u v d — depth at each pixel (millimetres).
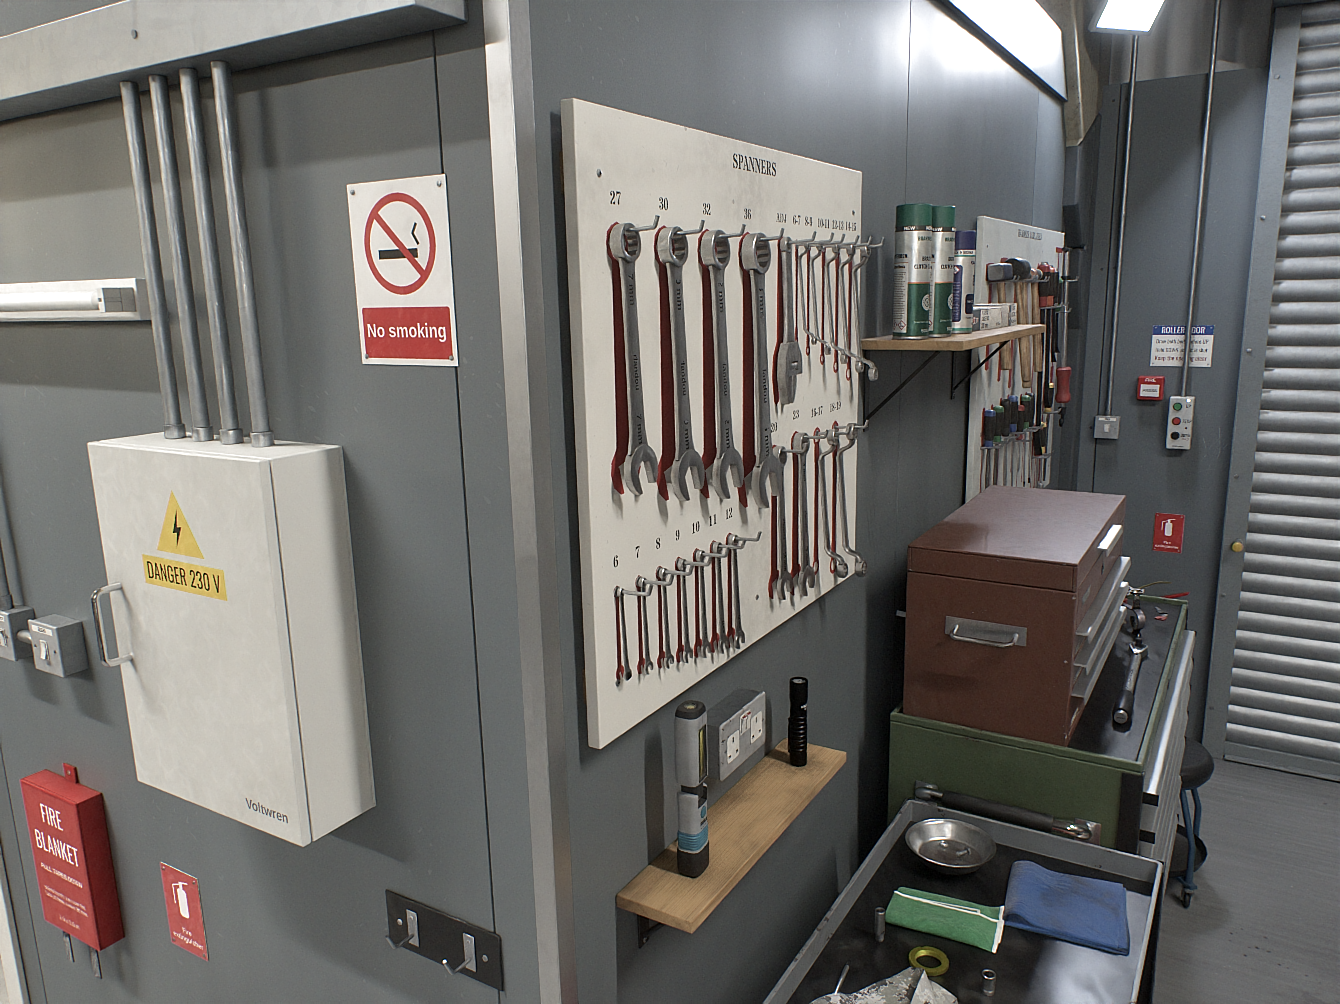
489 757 1166
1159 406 3699
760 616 1503
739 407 1379
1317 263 3319
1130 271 3661
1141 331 3681
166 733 1310
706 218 1252
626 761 1263
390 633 1214
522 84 973
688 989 1475
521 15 963
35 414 1548
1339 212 3266
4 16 1382
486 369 1051
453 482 1109
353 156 1091
